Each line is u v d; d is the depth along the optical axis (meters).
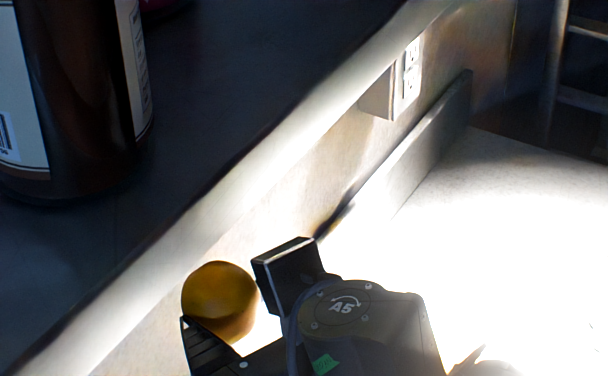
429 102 1.442
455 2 1.405
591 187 1.455
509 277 1.315
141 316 0.375
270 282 0.668
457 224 1.397
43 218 0.375
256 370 0.699
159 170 0.397
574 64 2.179
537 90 1.968
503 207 1.423
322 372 0.611
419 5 0.519
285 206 1.132
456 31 1.447
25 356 0.324
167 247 0.376
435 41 1.385
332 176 1.221
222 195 0.400
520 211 1.416
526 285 1.303
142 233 0.368
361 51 0.473
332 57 0.460
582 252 1.350
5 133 0.356
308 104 0.442
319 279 0.661
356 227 1.295
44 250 0.362
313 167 1.164
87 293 0.345
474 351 0.614
